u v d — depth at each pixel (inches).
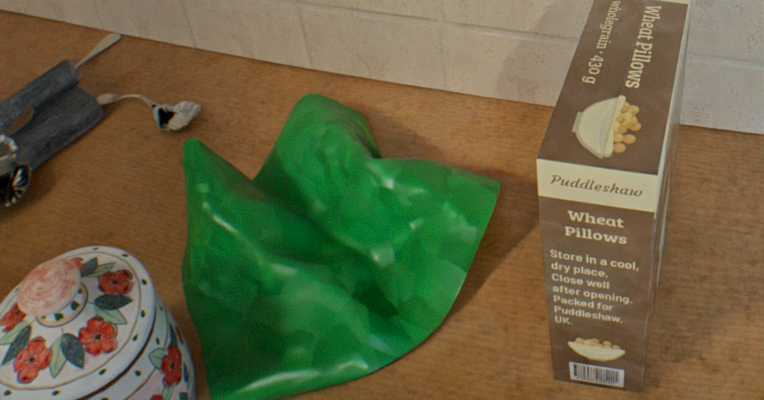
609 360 17.25
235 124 24.38
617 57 16.40
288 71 27.12
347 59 26.79
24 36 26.74
